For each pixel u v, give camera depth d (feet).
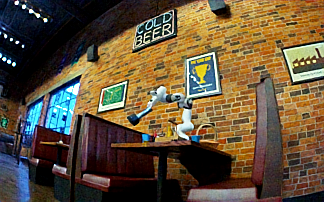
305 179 4.483
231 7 9.031
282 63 6.487
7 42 21.675
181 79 9.262
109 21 16.953
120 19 15.674
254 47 7.510
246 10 8.383
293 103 5.757
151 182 5.878
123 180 4.864
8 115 30.786
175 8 11.721
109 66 13.511
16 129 28.539
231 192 2.776
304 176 4.555
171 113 8.883
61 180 5.756
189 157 6.441
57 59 23.073
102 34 16.604
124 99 11.020
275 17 7.233
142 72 11.094
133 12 14.813
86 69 15.709
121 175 6.490
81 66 16.649
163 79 9.939
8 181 5.366
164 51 10.687
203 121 7.805
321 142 4.557
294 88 5.889
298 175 4.725
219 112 7.527
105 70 13.639
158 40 11.117
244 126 6.699
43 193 5.860
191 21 10.368
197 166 7.207
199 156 6.001
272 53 6.892
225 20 8.968
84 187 4.883
